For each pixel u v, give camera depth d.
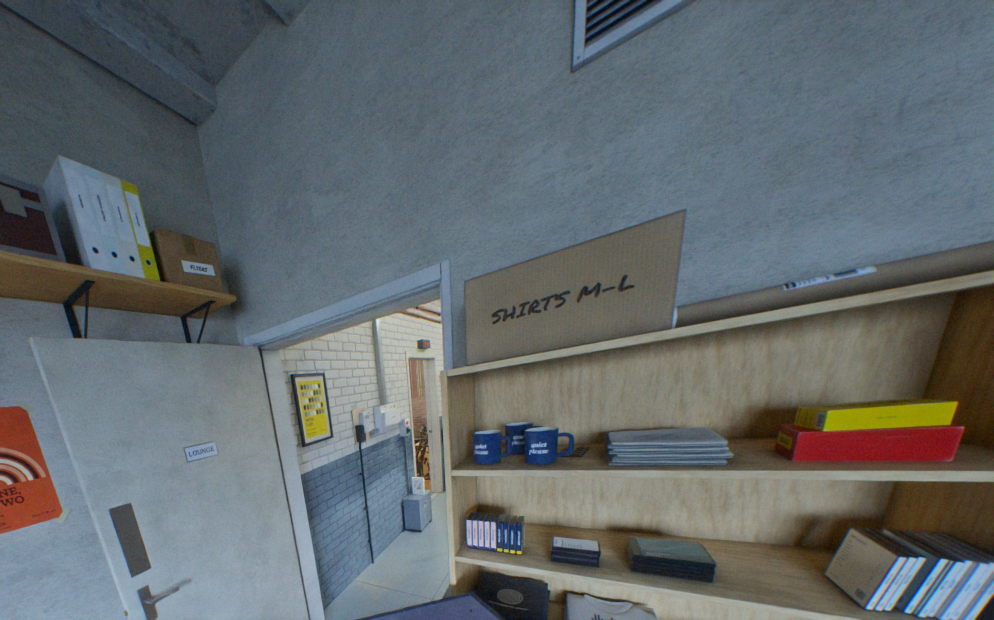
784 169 0.736
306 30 1.218
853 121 0.676
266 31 1.302
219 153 1.598
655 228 0.658
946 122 0.624
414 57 1.058
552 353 0.787
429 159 1.114
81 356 1.158
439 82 1.040
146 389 1.340
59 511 1.256
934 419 0.572
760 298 0.711
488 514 1.114
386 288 1.309
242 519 1.766
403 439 3.947
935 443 0.568
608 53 0.831
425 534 3.863
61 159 0.991
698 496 0.952
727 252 0.814
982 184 0.622
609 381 0.992
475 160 1.044
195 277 1.354
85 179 1.041
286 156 1.405
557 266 0.756
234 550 1.732
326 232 1.399
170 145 1.533
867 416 0.607
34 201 0.943
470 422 1.187
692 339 0.872
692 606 1.033
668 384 0.922
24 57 1.125
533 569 0.959
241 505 1.757
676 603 1.054
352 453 3.039
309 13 1.196
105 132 1.324
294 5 1.186
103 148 1.321
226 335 1.824
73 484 1.289
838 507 0.813
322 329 1.608
